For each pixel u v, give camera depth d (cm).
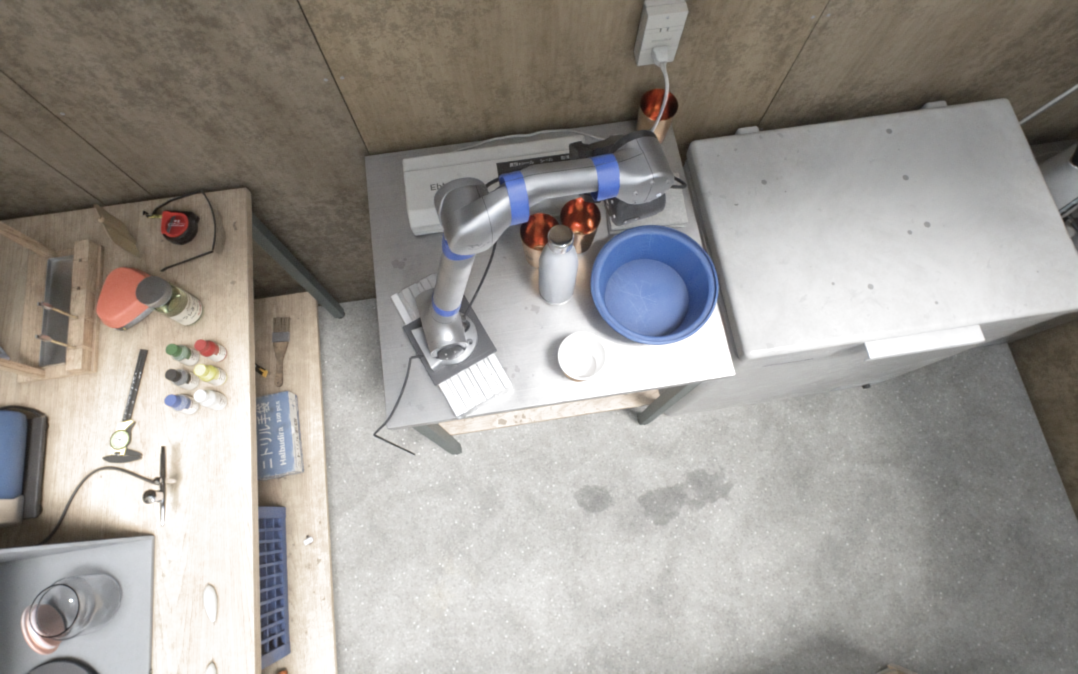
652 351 119.0
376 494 193.2
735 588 185.2
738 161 131.3
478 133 131.3
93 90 103.2
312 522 171.7
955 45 128.0
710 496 193.0
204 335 125.1
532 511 191.7
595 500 192.7
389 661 179.4
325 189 142.8
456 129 128.8
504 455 196.7
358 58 105.6
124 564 111.3
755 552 188.2
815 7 111.0
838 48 123.0
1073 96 155.4
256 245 163.2
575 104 127.0
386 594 184.7
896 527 190.3
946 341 121.6
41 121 108.2
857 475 194.9
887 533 189.8
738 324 121.2
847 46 122.9
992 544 188.9
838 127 133.8
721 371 117.9
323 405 201.4
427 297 103.0
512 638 181.2
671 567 186.9
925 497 193.0
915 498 192.9
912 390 202.9
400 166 130.9
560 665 179.1
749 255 124.9
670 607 183.7
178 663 107.6
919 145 132.4
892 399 202.1
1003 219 127.3
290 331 188.0
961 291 122.6
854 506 192.2
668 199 126.5
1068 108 160.8
